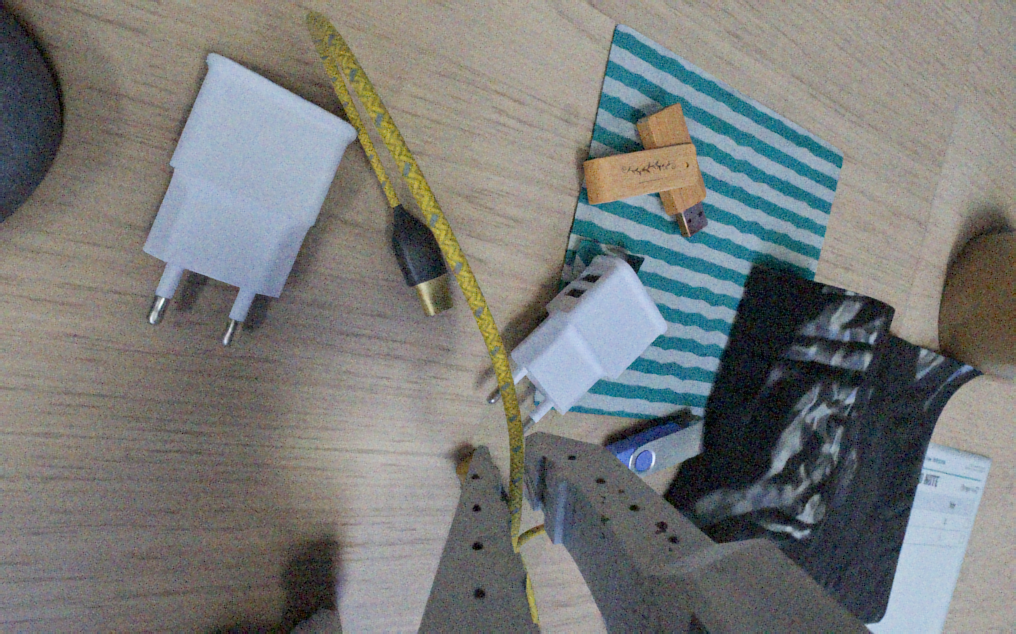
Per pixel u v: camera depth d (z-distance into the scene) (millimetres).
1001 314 307
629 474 109
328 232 161
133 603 150
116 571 147
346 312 166
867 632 65
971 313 320
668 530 93
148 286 142
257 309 155
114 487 144
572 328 183
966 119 319
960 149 321
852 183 277
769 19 233
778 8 234
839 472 222
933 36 292
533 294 197
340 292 165
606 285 184
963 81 314
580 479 108
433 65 168
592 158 199
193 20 138
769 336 234
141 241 139
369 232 166
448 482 191
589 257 203
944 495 374
